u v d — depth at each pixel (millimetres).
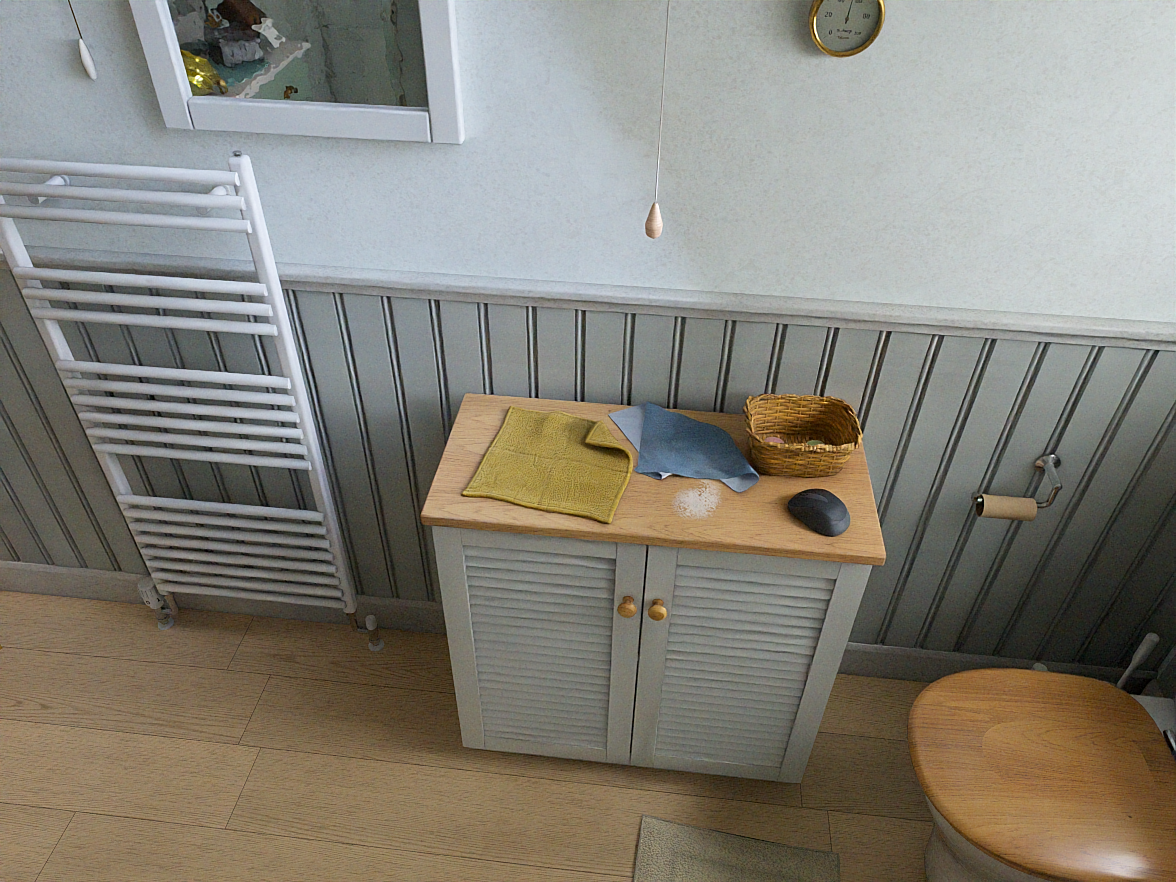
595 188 1449
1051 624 1980
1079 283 1462
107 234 1610
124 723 2028
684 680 1681
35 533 2175
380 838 1829
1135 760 1487
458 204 1494
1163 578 1849
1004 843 1378
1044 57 1249
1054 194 1372
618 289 1547
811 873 1773
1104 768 1475
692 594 1517
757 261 1501
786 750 1786
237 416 1726
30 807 1870
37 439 1956
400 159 1454
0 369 1834
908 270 1481
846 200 1415
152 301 1573
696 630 1581
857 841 1838
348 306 1636
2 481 2064
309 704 2075
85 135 1489
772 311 1521
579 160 1421
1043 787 1447
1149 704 1632
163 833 1830
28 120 1483
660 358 1633
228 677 2130
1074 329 1479
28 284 1593
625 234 1496
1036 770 1470
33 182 1558
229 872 1770
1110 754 1495
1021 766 1475
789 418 1587
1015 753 1494
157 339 1736
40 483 2050
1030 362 1557
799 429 1595
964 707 1564
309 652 2190
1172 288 1449
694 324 1578
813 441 1565
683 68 1313
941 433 1672
